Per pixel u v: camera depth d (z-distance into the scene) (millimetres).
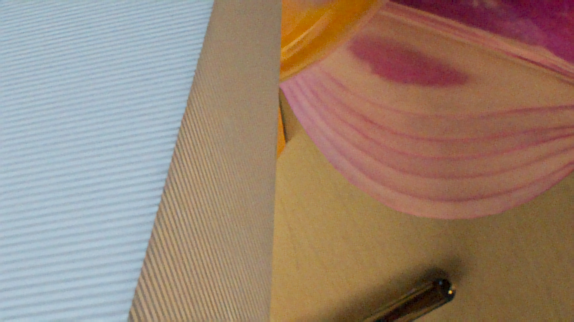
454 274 379
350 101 282
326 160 376
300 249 409
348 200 382
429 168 279
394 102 277
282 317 437
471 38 254
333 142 286
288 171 388
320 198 388
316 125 286
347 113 283
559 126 265
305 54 184
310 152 378
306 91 285
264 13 52
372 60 277
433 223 370
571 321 365
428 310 385
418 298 383
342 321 421
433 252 377
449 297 377
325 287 414
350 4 177
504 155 272
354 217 386
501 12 239
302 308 428
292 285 423
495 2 239
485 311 382
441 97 274
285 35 177
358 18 182
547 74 263
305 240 405
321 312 424
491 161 273
